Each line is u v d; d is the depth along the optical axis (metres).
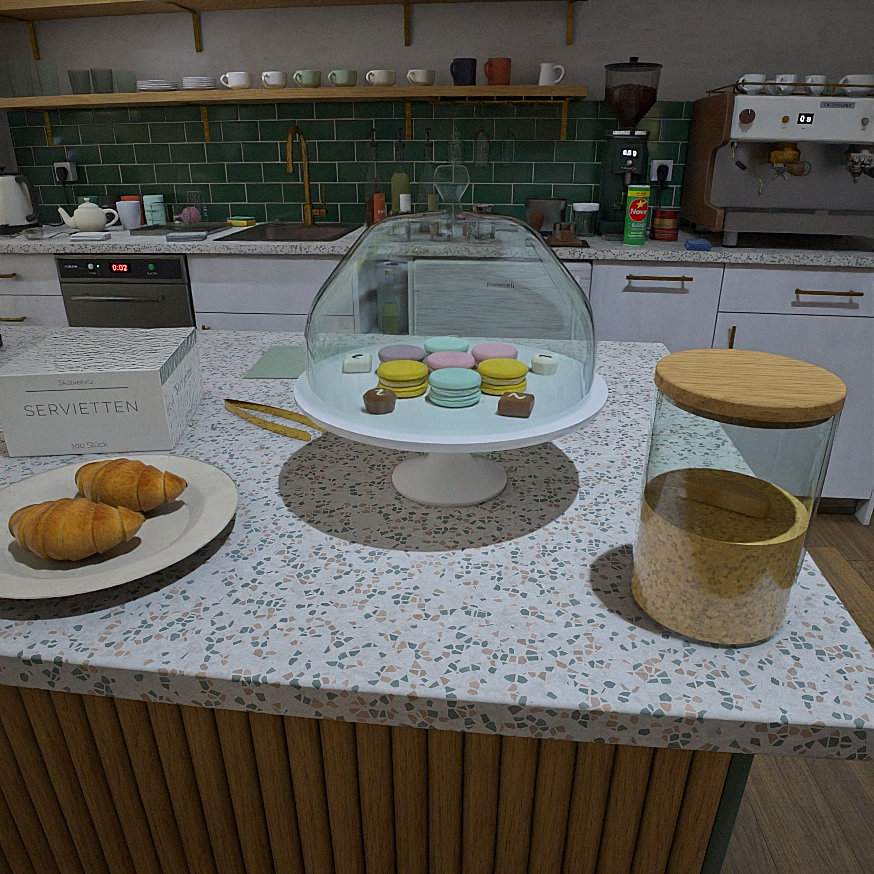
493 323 2.161
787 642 0.439
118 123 2.650
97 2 2.270
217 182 2.700
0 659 0.432
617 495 0.625
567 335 2.149
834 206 2.171
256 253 2.177
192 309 2.306
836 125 1.947
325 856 0.711
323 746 0.645
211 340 1.114
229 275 2.237
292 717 0.629
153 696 0.428
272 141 2.615
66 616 0.464
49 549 0.496
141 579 0.504
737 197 2.196
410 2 2.356
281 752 0.656
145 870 0.757
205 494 0.594
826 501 2.390
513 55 2.411
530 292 2.109
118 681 0.426
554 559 0.530
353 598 0.485
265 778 0.668
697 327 2.132
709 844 0.651
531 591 0.492
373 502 0.614
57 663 0.426
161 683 0.422
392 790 0.668
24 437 0.692
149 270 2.244
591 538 0.557
